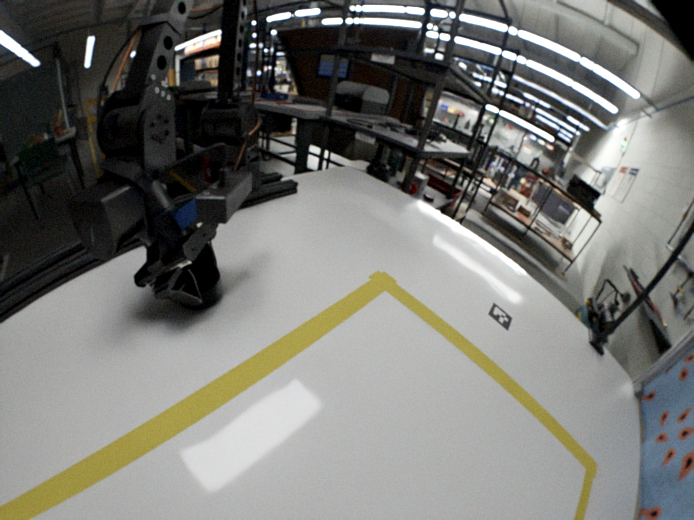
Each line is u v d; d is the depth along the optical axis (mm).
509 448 239
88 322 289
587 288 2033
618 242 1571
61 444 178
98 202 165
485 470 221
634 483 145
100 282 340
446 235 576
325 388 282
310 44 1796
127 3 4692
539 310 438
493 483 209
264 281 384
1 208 1927
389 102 1550
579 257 2699
